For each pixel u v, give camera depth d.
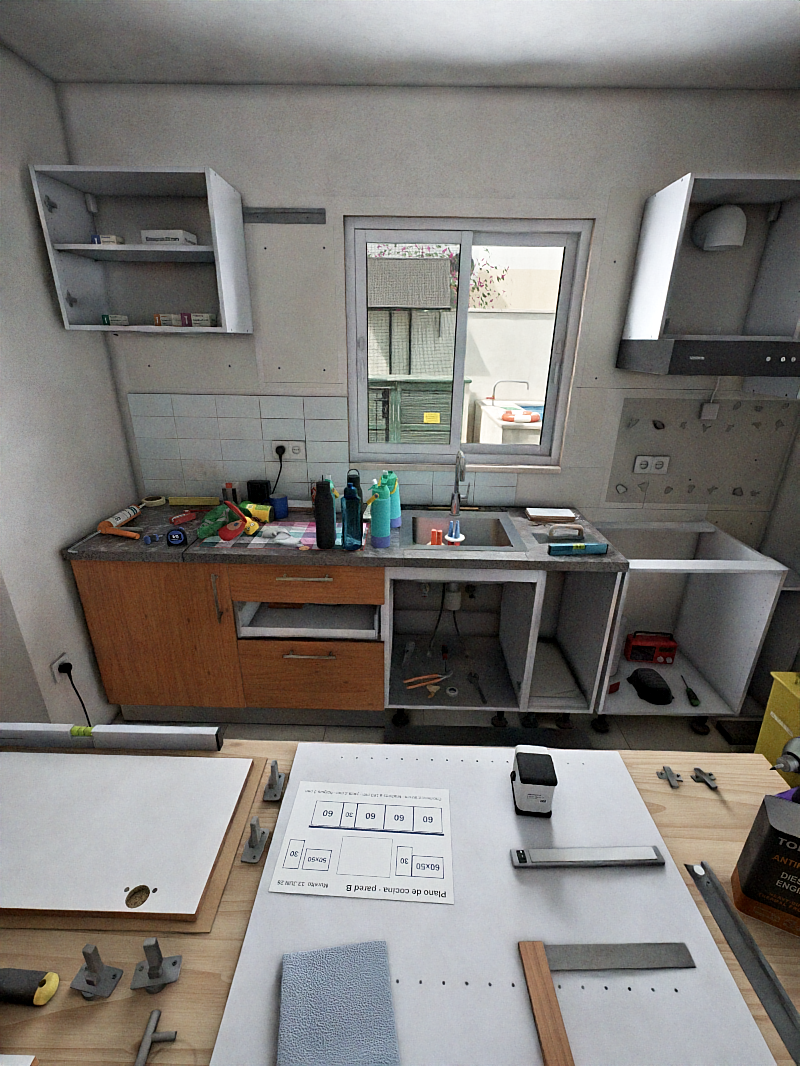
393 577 1.853
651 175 1.843
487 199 1.883
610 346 2.073
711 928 0.749
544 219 1.930
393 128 1.804
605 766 1.013
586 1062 0.595
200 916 0.750
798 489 2.181
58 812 0.890
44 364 1.750
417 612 2.536
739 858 0.798
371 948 0.695
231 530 1.919
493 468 2.266
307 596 1.869
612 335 2.057
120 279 1.977
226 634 1.941
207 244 1.924
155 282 1.979
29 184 1.664
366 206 1.899
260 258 1.974
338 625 1.975
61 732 1.042
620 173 1.843
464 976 0.674
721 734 2.195
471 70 1.647
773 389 1.927
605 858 0.821
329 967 0.674
